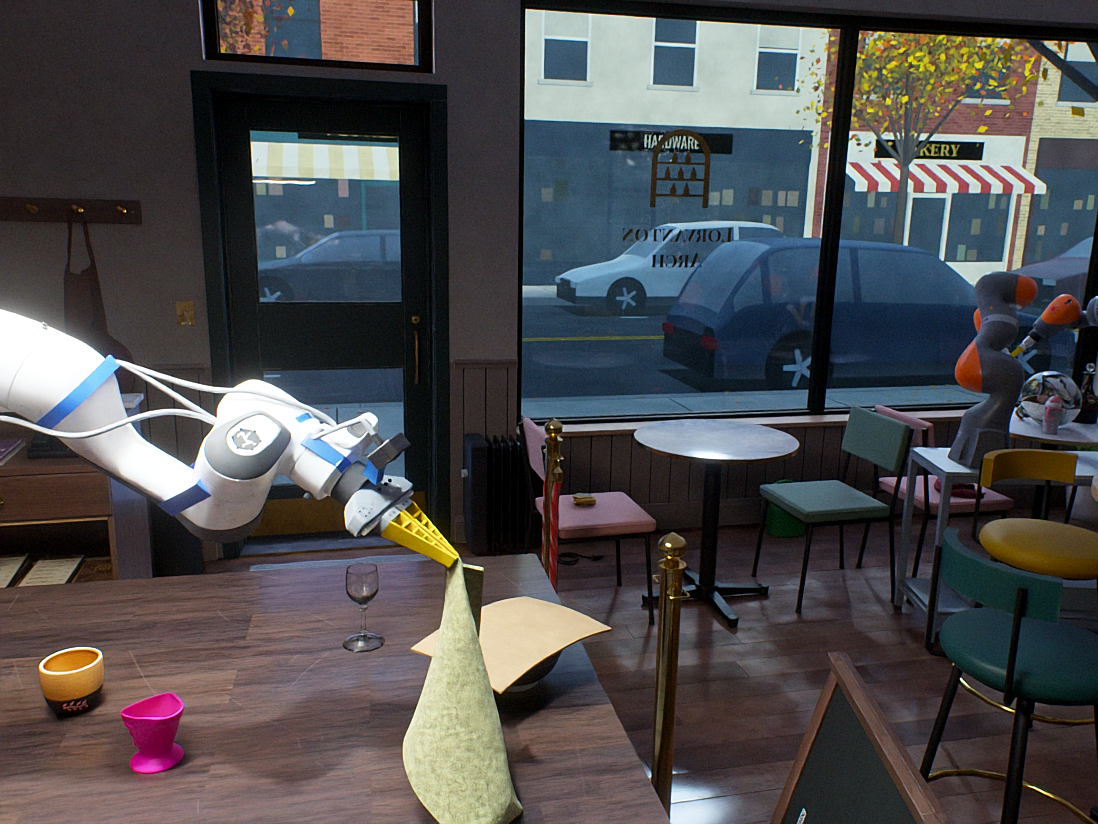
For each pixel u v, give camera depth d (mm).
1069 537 2722
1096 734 2039
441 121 4196
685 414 4995
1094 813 2603
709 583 3999
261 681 1576
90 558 3097
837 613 3927
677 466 4876
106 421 1126
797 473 5057
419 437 4722
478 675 1186
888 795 1392
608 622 3795
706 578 3994
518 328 4630
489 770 1180
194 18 3892
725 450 3676
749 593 4113
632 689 3269
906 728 3065
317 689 1552
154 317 4108
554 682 1586
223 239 4196
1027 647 2022
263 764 1345
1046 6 4792
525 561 2127
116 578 2758
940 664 3506
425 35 4228
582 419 4830
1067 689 1895
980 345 3583
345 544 4620
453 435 4549
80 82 3846
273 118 4234
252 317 4401
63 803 1258
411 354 4618
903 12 4619
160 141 3961
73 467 2643
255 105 4205
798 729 3041
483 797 1172
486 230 4367
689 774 2786
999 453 2826
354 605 1878
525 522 4345
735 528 4955
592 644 3599
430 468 4735
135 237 4020
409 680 1585
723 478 4956
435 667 1196
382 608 1866
